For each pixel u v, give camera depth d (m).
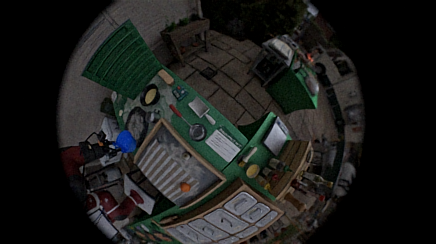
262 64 1.143
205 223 0.288
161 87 0.524
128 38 0.147
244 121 1.247
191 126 0.466
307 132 1.228
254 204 0.291
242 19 1.043
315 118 1.281
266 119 0.500
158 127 0.452
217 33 1.554
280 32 0.779
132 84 0.396
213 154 0.473
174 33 0.616
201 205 0.415
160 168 0.441
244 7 0.690
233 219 0.277
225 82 1.325
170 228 0.267
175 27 0.666
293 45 0.600
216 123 0.495
